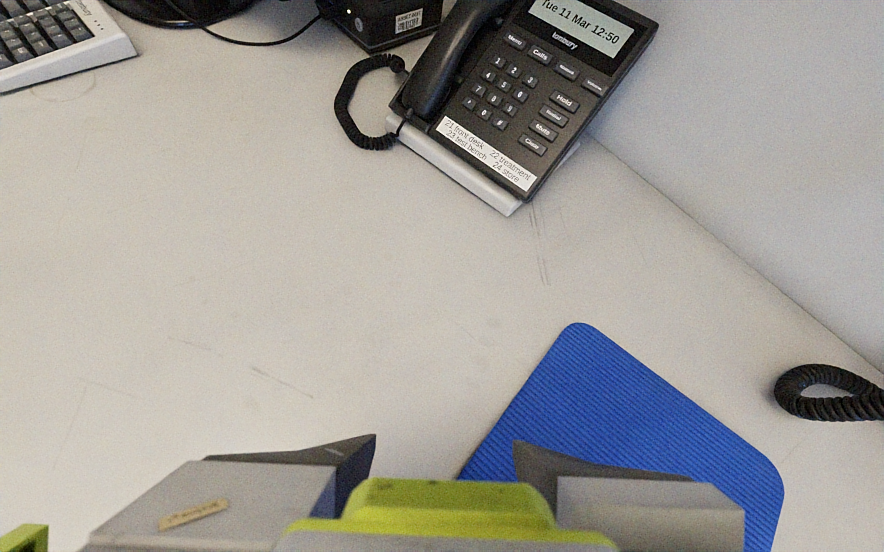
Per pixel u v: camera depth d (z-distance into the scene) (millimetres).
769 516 287
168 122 414
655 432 308
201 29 504
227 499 82
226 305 319
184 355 295
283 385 293
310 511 79
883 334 356
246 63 481
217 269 335
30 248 323
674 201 453
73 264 320
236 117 431
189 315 311
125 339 295
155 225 349
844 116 310
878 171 309
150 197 363
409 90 413
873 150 306
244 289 329
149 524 74
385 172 418
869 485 313
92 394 274
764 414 332
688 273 401
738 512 85
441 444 287
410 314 337
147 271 326
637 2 387
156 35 486
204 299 320
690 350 355
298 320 321
